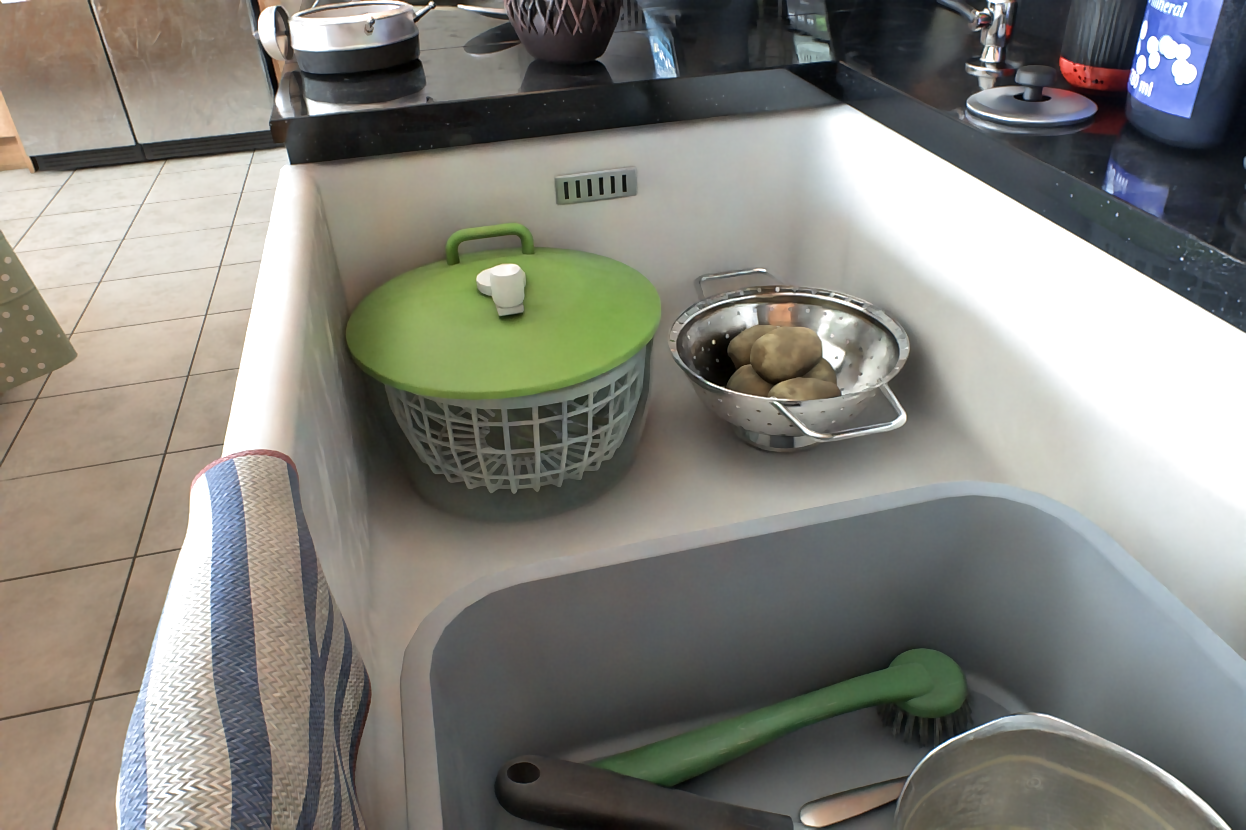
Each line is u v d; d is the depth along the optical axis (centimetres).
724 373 79.6
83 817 123.5
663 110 75.8
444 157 74.3
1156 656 42.5
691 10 98.3
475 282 69.1
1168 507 50.4
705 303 79.1
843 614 51.5
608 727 51.0
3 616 156.0
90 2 329.6
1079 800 43.4
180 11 335.3
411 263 78.1
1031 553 49.5
